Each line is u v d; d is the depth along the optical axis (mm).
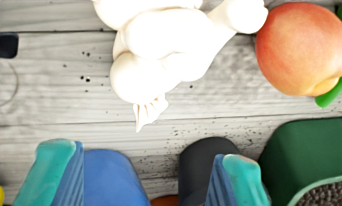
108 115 378
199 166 407
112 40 313
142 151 435
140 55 212
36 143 388
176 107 391
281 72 284
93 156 400
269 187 460
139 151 434
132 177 399
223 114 415
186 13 204
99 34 306
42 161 99
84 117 373
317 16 274
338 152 416
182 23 200
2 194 397
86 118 375
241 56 357
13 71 313
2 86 322
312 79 274
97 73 336
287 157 421
